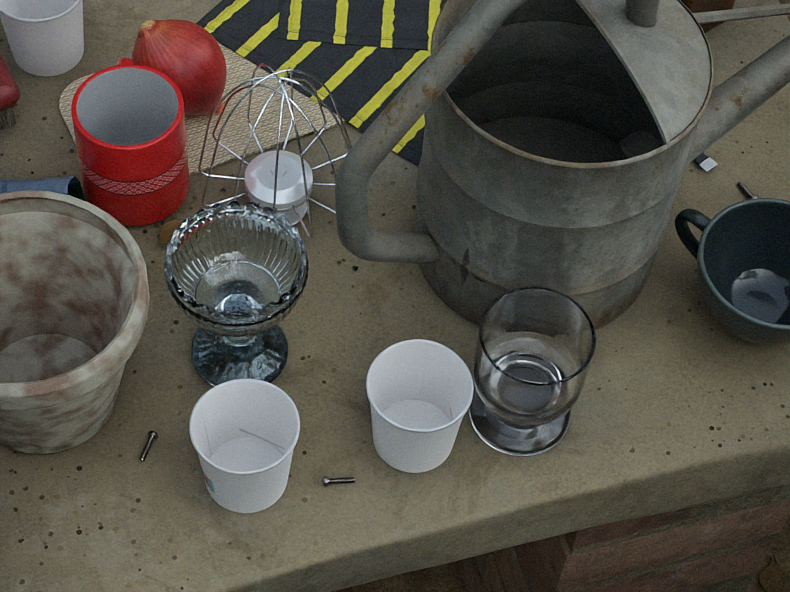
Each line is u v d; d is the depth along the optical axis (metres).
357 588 1.813
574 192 1.085
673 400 1.213
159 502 1.145
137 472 1.157
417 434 1.112
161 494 1.148
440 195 1.165
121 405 1.185
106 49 1.368
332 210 1.248
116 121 1.276
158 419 1.180
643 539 1.405
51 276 1.161
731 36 1.417
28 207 1.124
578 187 1.080
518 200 1.102
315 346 1.221
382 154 1.078
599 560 1.415
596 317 1.224
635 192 1.101
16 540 1.123
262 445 1.168
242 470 1.157
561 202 1.094
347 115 1.338
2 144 1.307
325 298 1.245
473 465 1.174
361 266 1.262
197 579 1.115
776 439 1.201
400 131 1.067
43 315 1.187
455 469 1.172
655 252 1.231
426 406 1.193
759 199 1.231
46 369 1.183
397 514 1.150
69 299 1.173
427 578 1.825
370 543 1.139
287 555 1.128
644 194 1.111
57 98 1.336
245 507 1.134
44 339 1.197
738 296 1.258
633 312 1.254
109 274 1.131
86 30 1.378
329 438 1.180
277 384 1.202
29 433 1.112
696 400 1.214
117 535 1.129
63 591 1.105
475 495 1.161
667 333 1.245
